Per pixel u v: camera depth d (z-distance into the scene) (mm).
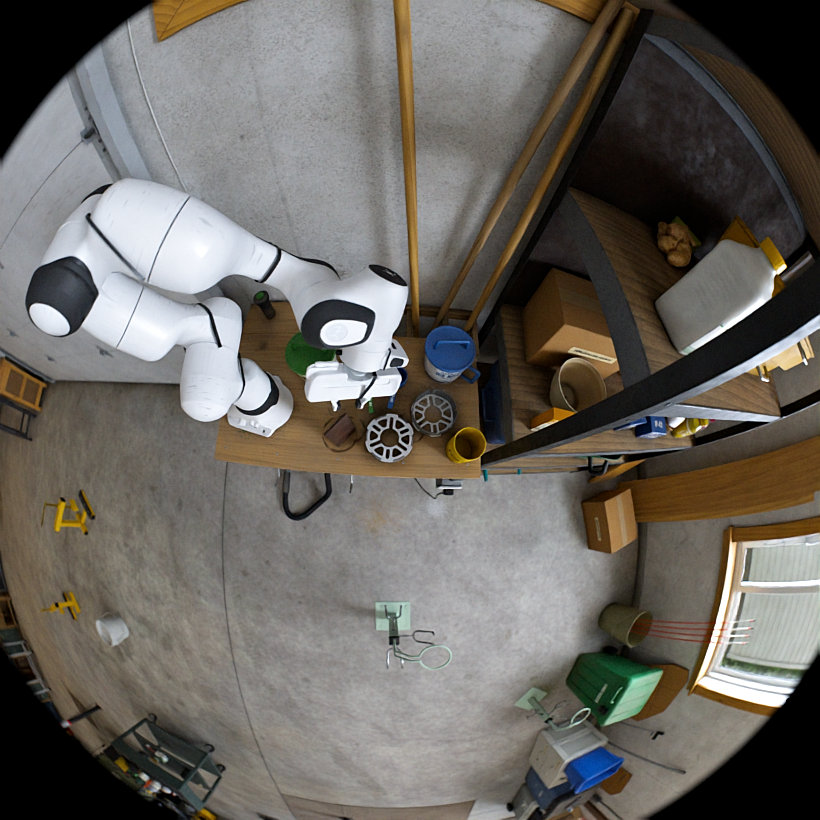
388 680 1145
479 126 342
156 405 1525
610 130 239
